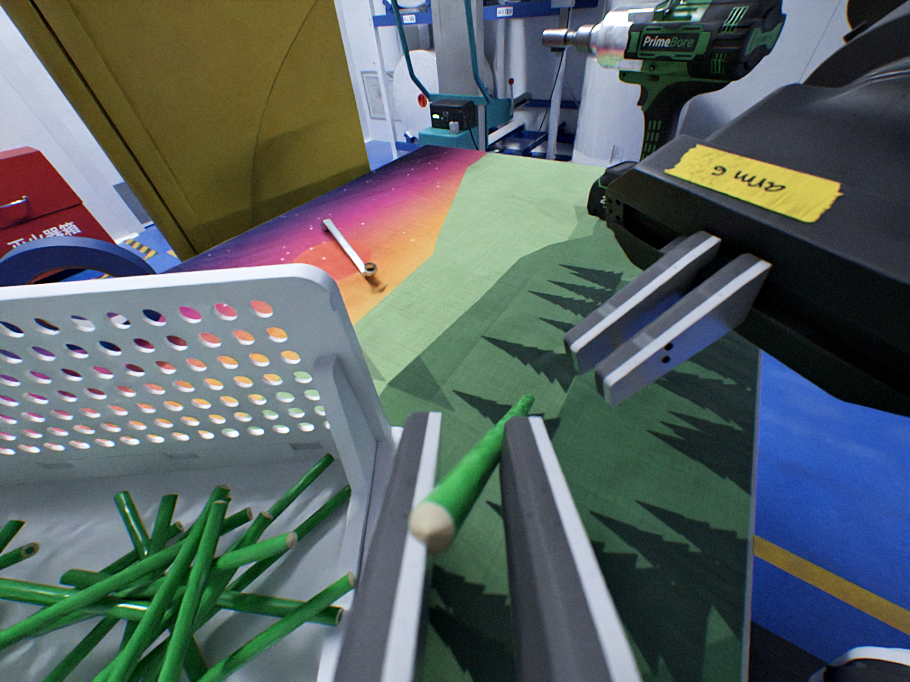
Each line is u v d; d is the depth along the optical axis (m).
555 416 0.296
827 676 0.286
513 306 0.406
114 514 0.252
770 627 0.733
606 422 0.289
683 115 1.965
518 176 0.699
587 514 0.239
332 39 0.780
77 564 0.230
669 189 0.123
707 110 2.311
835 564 0.803
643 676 0.182
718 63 0.358
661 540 0.225
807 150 0.110
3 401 0.207
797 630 0.728
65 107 1.977
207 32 0.705
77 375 0.373
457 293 0.431
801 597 0.765
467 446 0.282
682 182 0.119
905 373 0.098
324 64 0.803
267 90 0.789
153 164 0.802
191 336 0.176
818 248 0.091
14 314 0.162
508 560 0.073
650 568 0.215
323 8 0.745
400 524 0.055
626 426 0.285
